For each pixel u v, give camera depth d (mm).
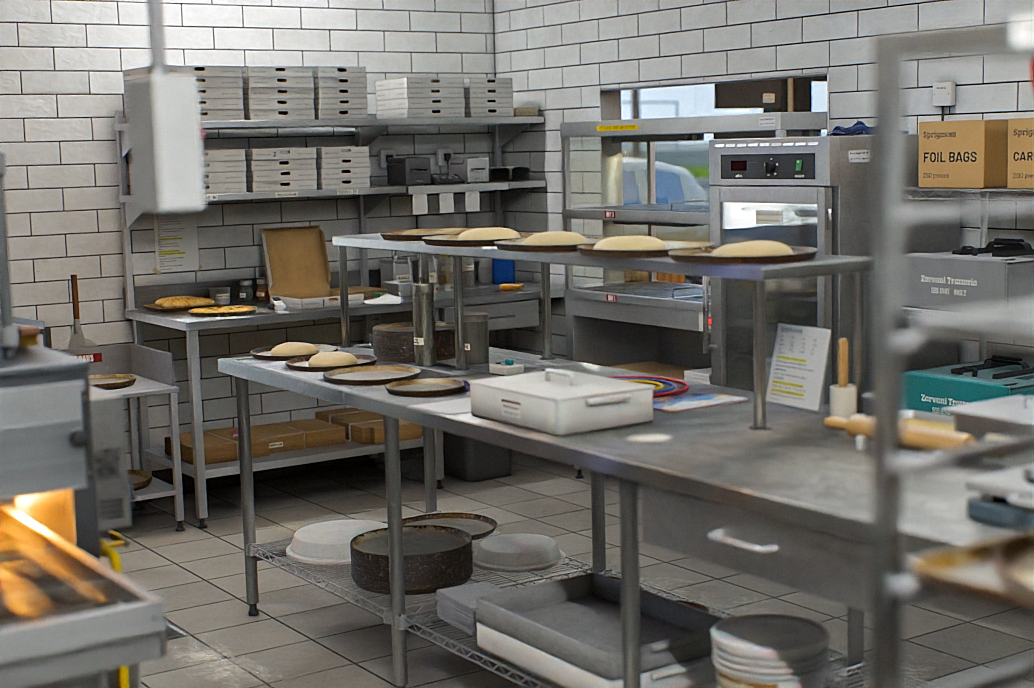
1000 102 5451
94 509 3158
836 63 6084
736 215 5768
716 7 6631
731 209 5752
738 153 5582
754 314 3691
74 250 6942
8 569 3245
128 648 2713
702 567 5825
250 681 4695
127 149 6898
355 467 7830
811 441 3560
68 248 6926
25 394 3046
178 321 6535
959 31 1535
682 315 6641
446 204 7464
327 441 7113
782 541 3024
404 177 7370
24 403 3046
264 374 4958
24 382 3054
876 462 1680
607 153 7418
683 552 3283
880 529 1685
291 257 7200
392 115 7460
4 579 2883
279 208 7484
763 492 3056
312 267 7254
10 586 2839
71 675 2659
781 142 5394
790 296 5962
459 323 4833
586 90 7455
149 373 6779
